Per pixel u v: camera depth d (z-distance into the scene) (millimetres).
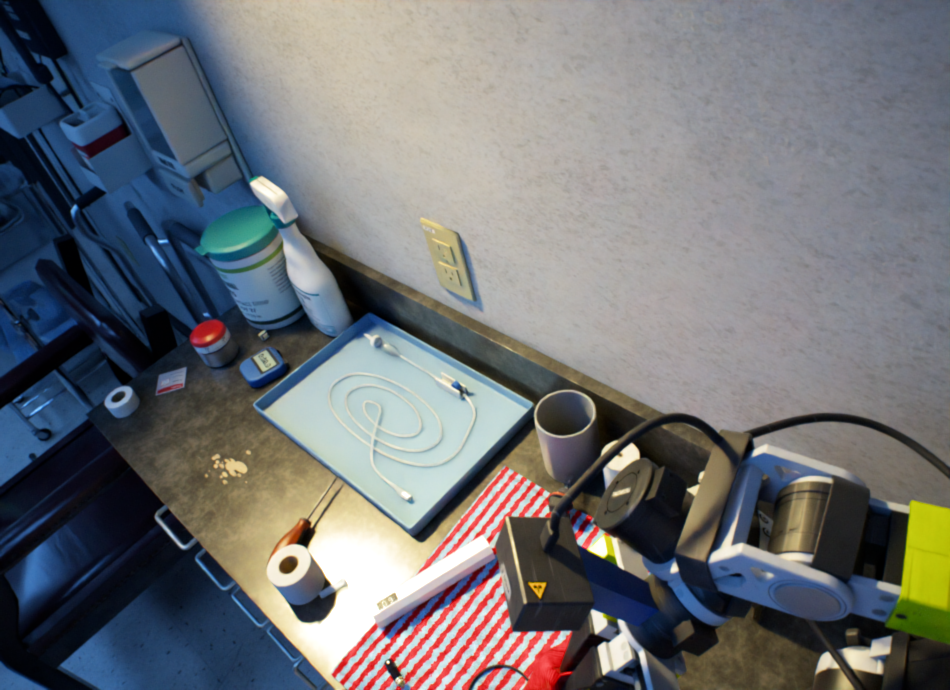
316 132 987
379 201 989
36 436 2482
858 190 492
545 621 436
